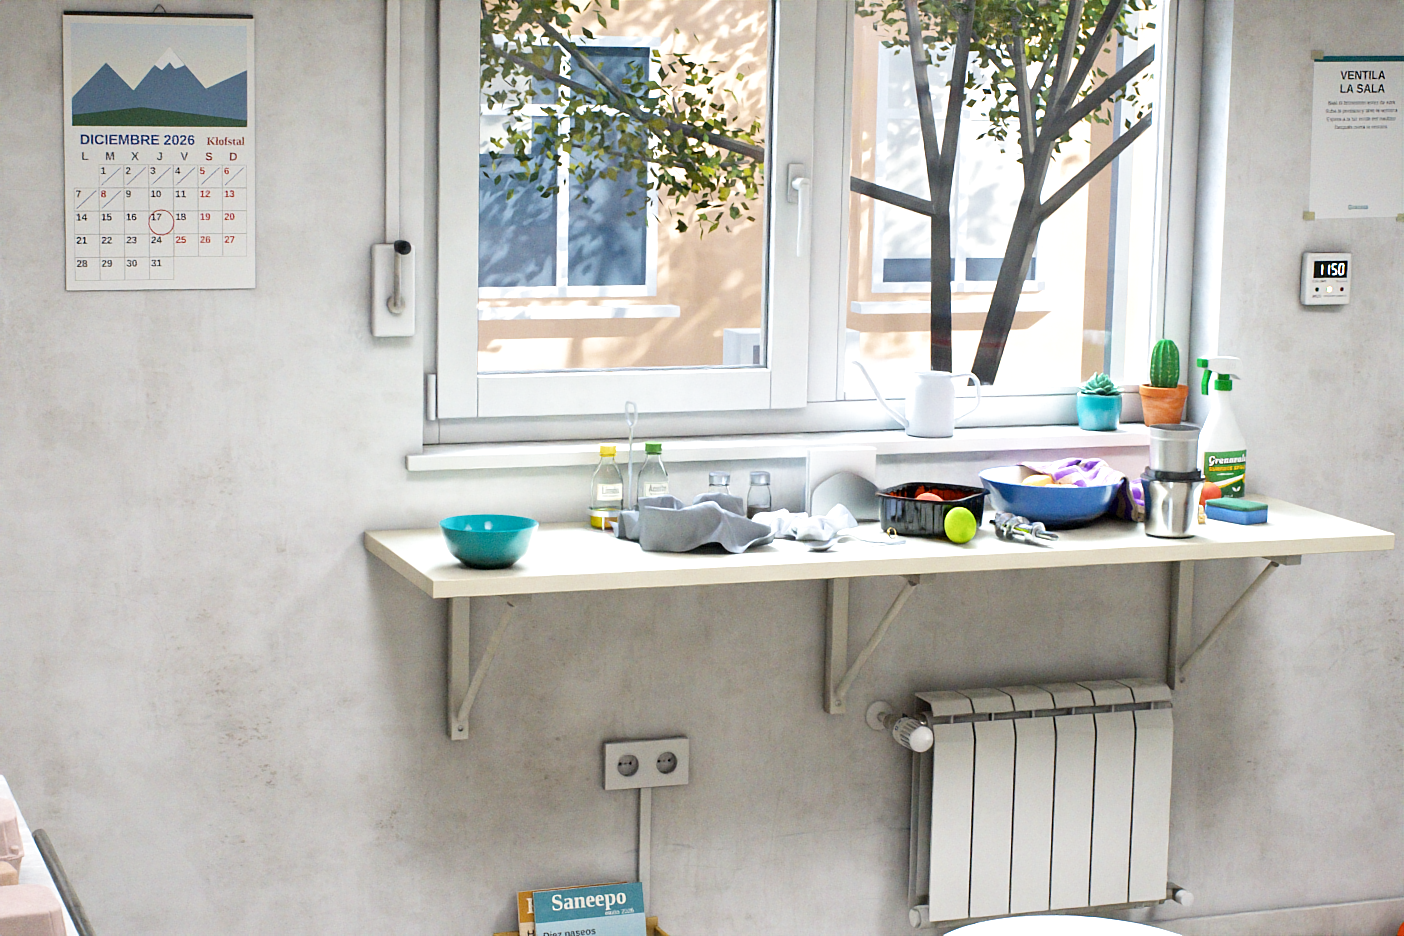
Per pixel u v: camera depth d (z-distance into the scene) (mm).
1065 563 4678
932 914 5060
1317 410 5326
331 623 4730
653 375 4946
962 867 5067
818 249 5040
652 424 4981
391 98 4622
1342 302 5281
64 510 4550
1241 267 5225
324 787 4768
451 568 4407
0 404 4491
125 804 4655
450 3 4726
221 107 4537
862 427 5120
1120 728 5138
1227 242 5207
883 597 5073
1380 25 5251
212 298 4582
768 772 5046
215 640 4666
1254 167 5204
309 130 4596
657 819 4986
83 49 4449
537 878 4924
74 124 4462
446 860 4862
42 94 4443
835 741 5083
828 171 5024
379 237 4661
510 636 4842
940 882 5056
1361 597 5421
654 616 4927
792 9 4935
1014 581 5159
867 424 5123
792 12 4936
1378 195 5300
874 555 4589
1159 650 5285
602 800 4945
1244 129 5185
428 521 4762
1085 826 5142
